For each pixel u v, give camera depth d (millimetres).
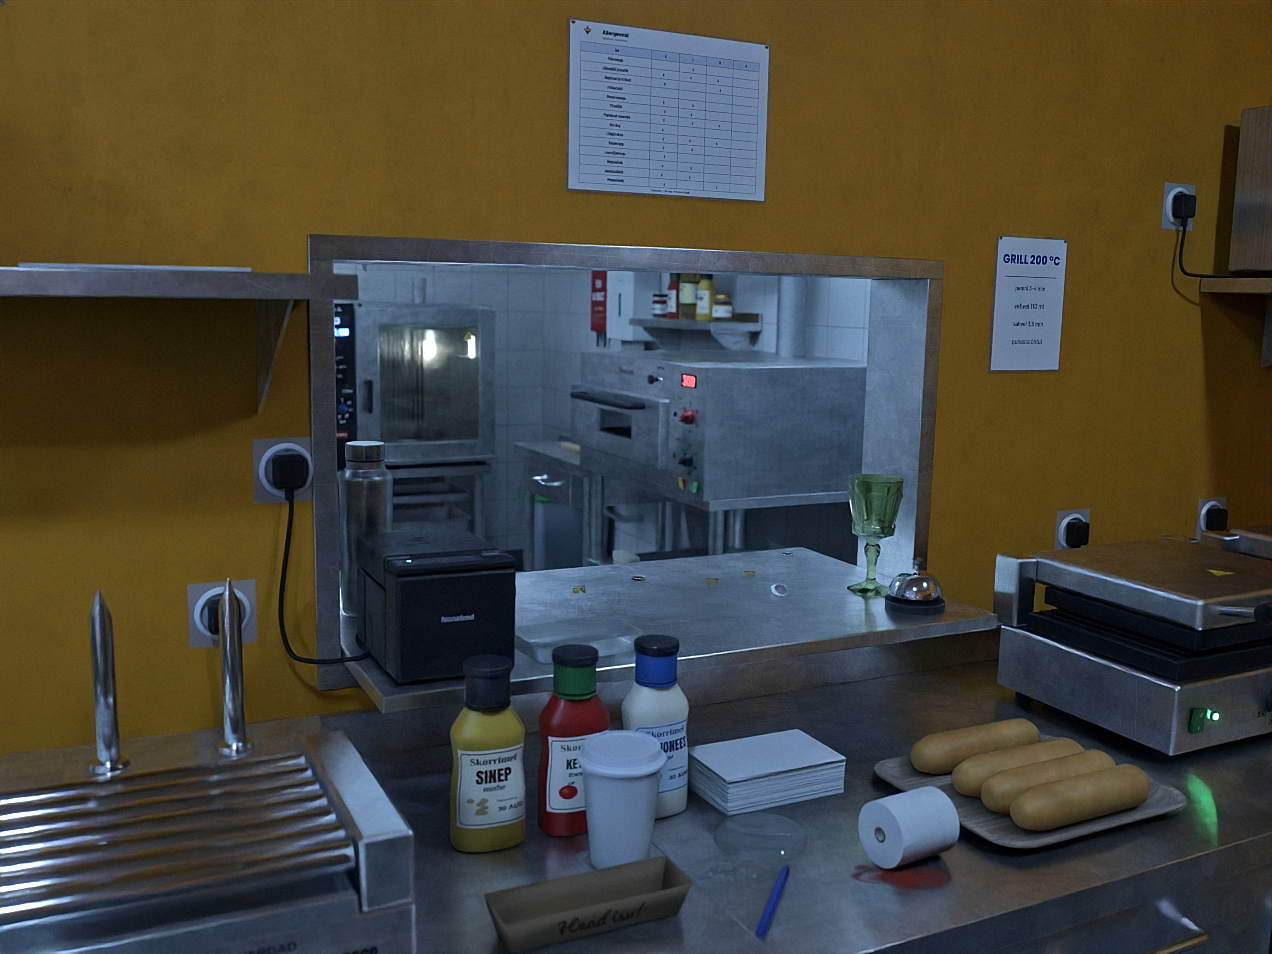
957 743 1445
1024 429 1919
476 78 1435
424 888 1154
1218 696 1508
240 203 1336
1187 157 1997
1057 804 1283
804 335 3900
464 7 1416
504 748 1222
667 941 1067
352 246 1395
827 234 1694
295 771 1093
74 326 1278
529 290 6186
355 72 1371
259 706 1431
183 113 1295
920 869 1212
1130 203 1953
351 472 1568
